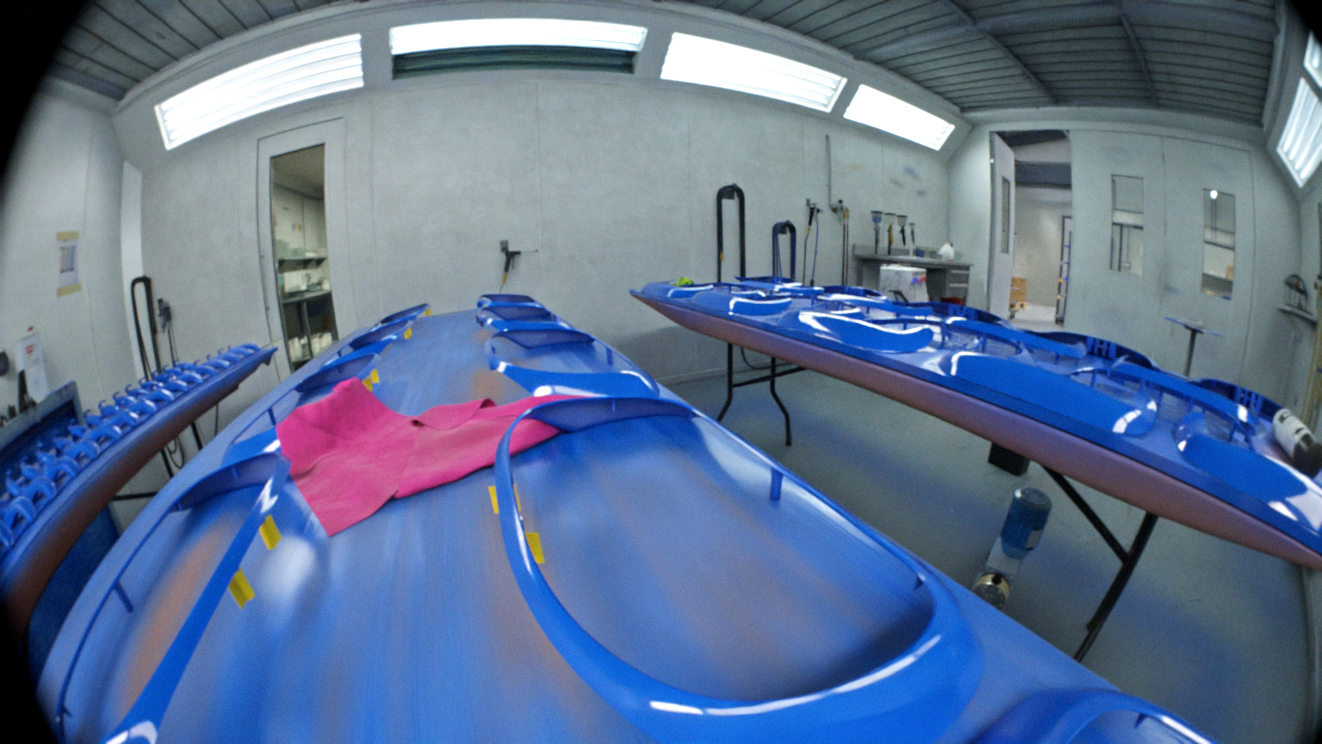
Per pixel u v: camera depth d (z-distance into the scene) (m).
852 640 0.213
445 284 2.279
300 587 0.222
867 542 0.295
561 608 0.169
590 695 0.186
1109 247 2.580
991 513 1.465
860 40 2.288
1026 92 2.390
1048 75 1.940
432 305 2.276
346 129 1.708
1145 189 2.073
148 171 0.963
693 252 2.937
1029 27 1.460
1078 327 3.056
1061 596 0.976
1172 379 0.500
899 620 0.221
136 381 1.191
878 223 3.368
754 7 2.000
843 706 0.135
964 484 1.691
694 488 0.380
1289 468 0.152
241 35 0.885
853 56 2.547
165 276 1.278
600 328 2.802
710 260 3.017
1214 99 0.874
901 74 2.762
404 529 0.309
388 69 1.629
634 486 0.385
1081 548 1.151
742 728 0.127
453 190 2.139
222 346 1.638
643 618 0.239
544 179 2.362
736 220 3.017
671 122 2.590
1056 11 1.155
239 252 1.566
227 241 1.502
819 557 0.285
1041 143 7.952
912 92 2.983
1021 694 0.150
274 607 0.196
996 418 0.593
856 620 0.227
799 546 0.298
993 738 0.125
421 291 2.222
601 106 2.362
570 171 2.416
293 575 0.232
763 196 3.057
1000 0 1.318
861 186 3.456
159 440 0.514
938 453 1.983
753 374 3.310
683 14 2.032
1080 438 0.499
